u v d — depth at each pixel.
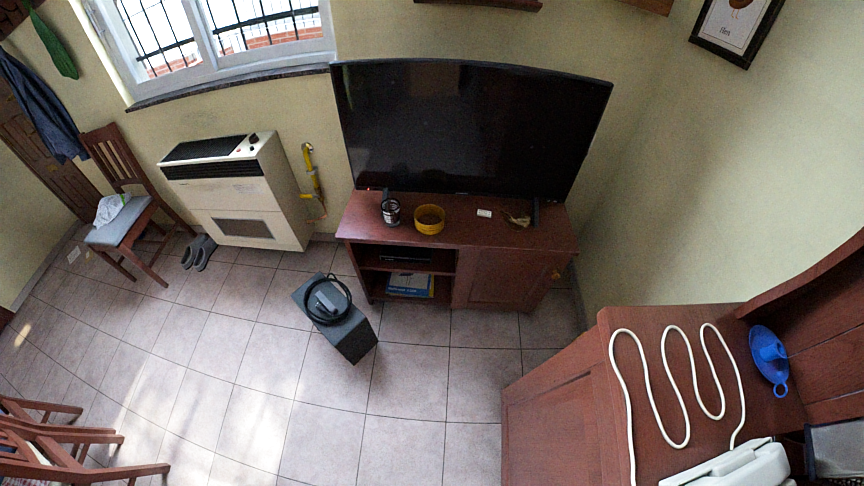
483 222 0.891
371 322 1.248
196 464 0.760
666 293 0.692
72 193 1.332
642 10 0.538
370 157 0.805
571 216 1.258
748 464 0.163
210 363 1.057
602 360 0.375
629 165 0.912
